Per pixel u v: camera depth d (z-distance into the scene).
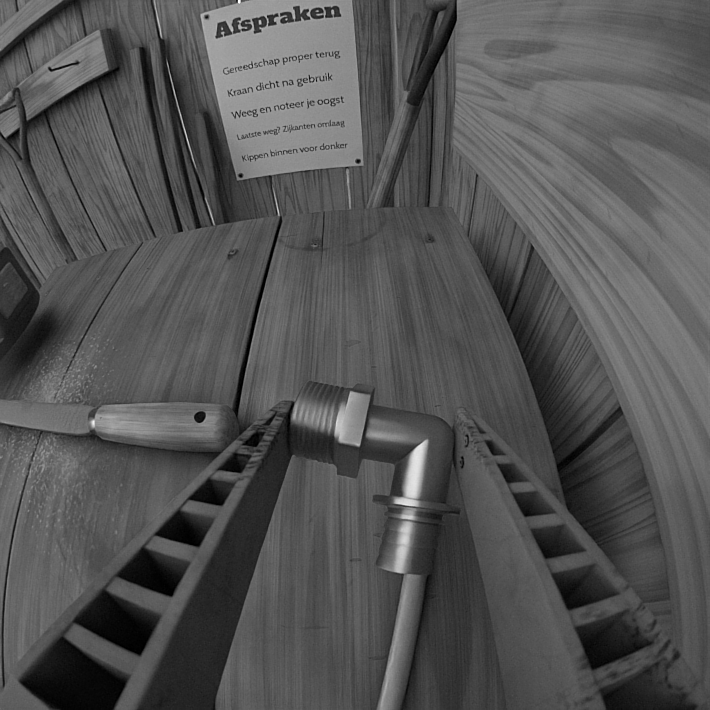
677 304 0.071
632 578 0.126
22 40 0.249
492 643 0.115
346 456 0.097
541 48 0.102
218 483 0.068
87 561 0.144
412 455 0.098
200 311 0.278
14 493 0.169
